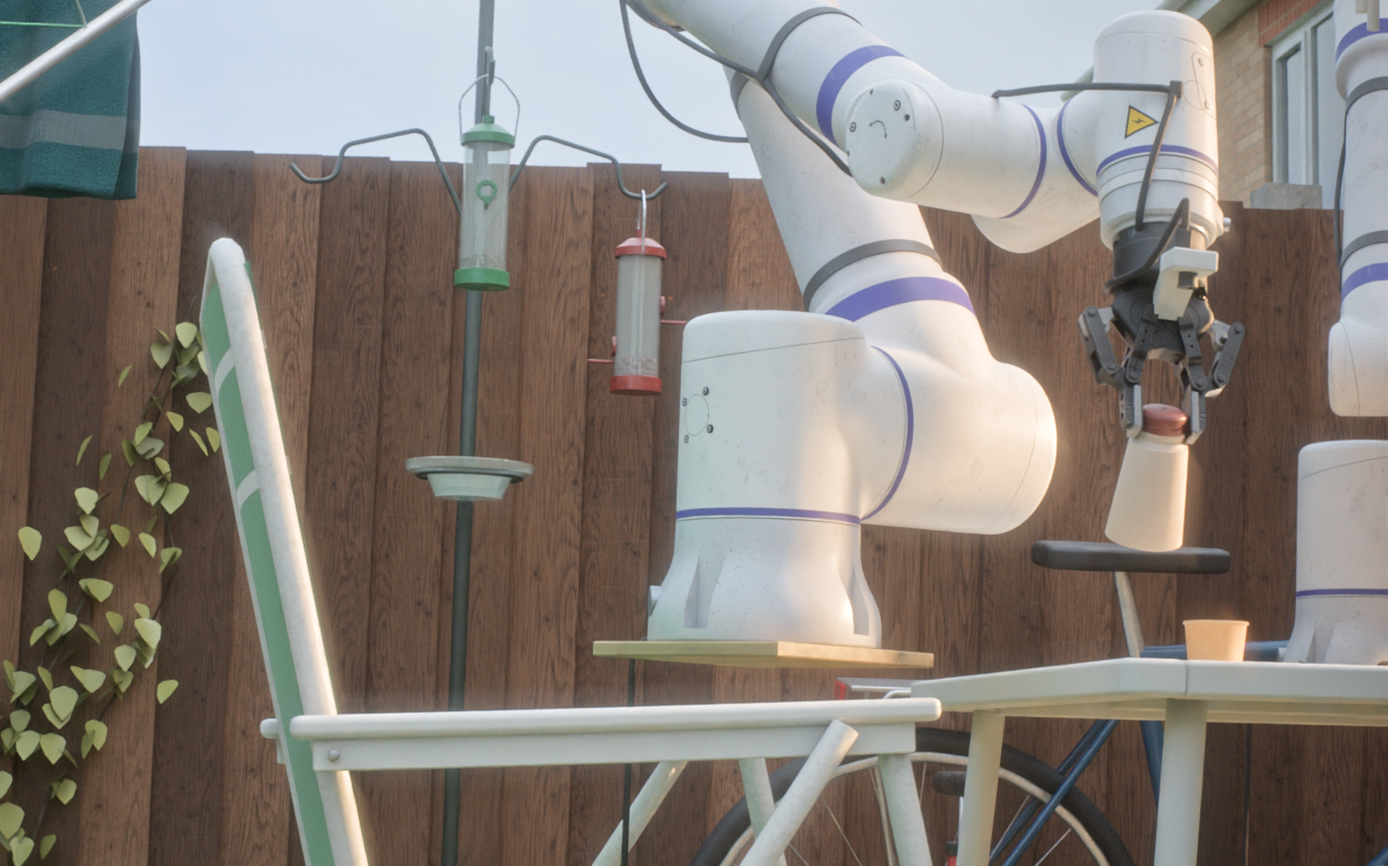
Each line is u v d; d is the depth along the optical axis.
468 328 3.874
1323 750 4.146
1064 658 4.145
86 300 4.135
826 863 4.085
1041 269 4.187
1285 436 4.198
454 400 4.152
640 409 4.153
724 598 2.312
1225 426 4.195
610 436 4.152
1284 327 4.219
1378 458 3.058
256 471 2.143
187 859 4.044
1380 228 2.921
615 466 4.146
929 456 2.404
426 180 4.184
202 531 4.104
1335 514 3.071
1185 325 2.184
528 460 4.144
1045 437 2.467
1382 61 3.090
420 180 4.185
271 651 2.345
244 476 2.284
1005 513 2.478
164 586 4.098
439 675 4.102
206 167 4.173
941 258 4.212
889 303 2.491
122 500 4.089
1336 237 3.031
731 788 4.098
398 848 4.061
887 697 3.723
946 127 2.253
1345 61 3.126
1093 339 2.181
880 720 2.122
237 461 2.316
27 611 4.083
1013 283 4.182
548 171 4.197
